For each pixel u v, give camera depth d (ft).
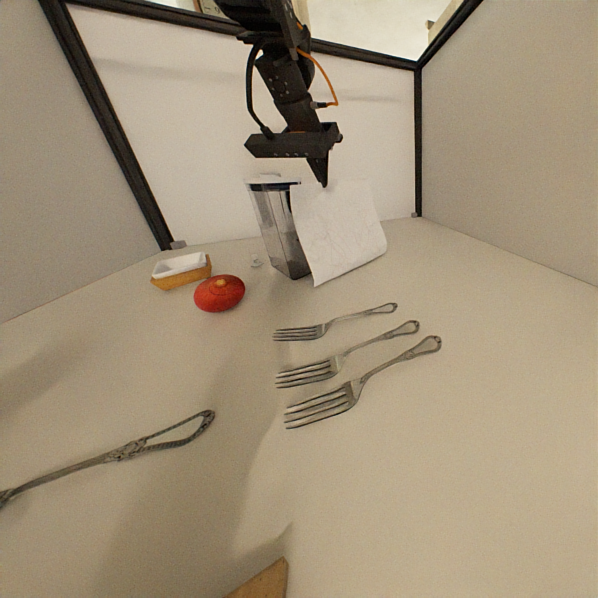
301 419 0.623
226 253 2.081
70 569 0.392
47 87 1.479
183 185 2.202
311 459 0.534
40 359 0.875
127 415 0.651
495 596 0.353
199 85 2.034
